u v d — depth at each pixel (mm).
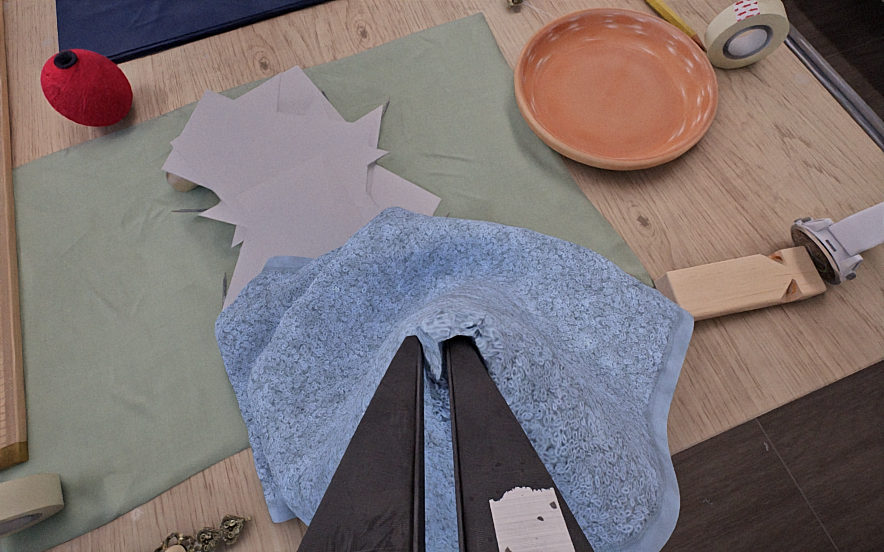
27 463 290
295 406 256
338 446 203
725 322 307
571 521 94
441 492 187
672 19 399
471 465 107
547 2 421
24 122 392
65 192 364
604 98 366
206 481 283
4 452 286
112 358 313
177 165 308
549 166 356
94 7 430
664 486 176
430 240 286
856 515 1015
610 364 257
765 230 331
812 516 1018
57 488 266
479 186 352
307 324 270
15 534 276
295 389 260
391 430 118
